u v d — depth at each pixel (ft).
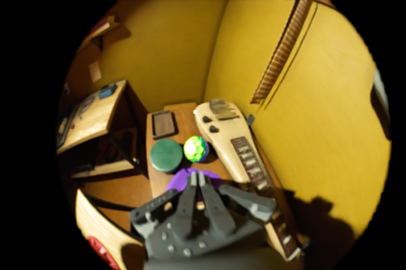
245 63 1.342
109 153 1.889
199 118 1.212
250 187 0.909
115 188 2.106
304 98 0.762
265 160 1.277
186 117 1.345
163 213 0.233
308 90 0.700
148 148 0.973
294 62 0.723
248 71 1.340
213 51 2.097
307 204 0.799
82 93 0.717
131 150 2.227
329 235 0.380
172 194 0.286
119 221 1.526
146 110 2.590
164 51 1.627
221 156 1.078
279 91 1.003
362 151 0.274
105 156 1.774
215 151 1.131
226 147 1.084
